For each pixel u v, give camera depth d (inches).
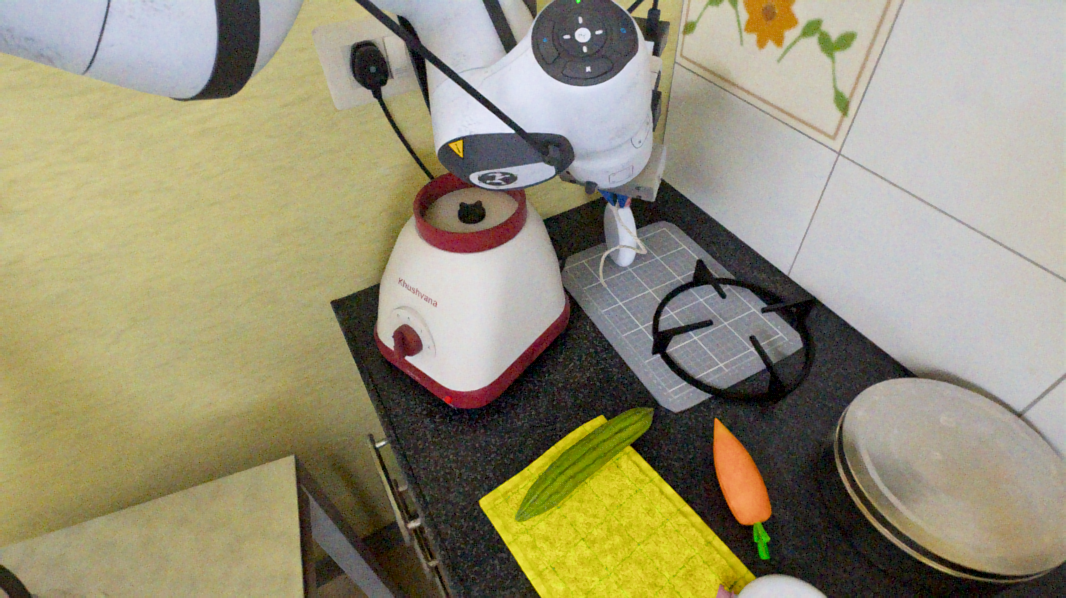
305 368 33.33
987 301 21.89
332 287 30.47
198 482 35.02
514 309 23.84
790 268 30.57
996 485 19.14
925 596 19.80
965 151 20.47
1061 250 19.04
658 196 36.45
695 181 34.75
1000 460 19.75
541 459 23.81
